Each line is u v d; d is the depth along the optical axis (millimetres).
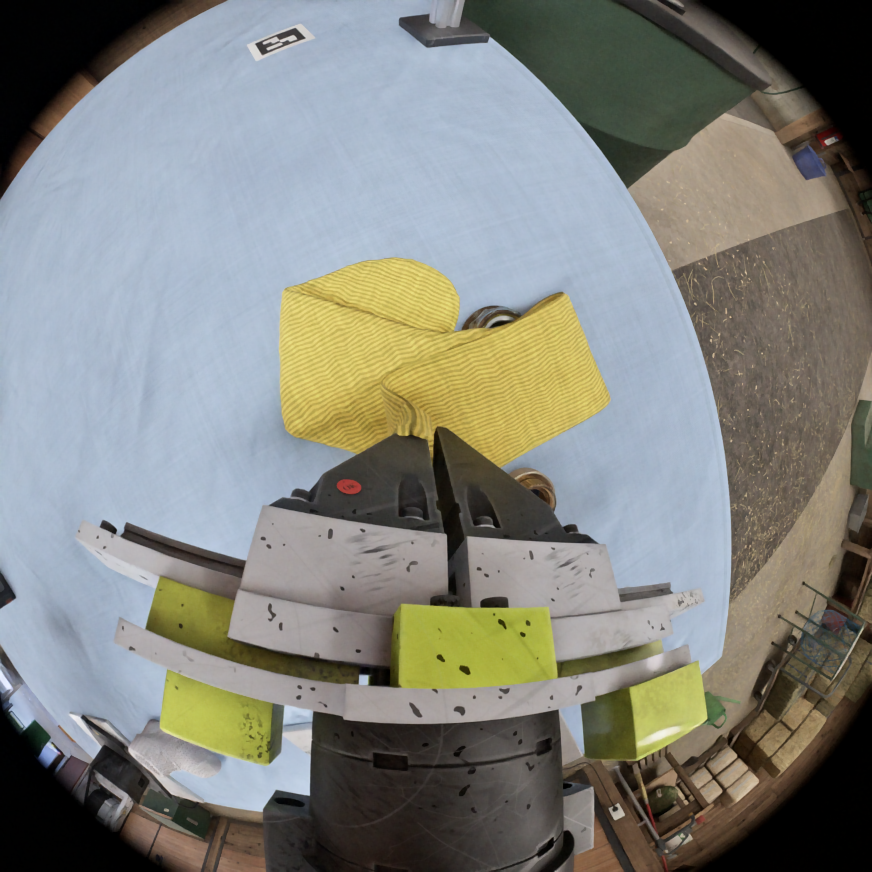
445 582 67
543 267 169
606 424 183
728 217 981
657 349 181
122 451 158
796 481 1215
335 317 152
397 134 151
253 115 137
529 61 255
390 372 160
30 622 155
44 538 153
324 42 127
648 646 71
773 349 1083
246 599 52
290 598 56
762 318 1057
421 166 156
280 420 167
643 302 177
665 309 179
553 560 77
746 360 1066
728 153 934
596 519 190
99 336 146
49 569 156
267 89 133
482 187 161
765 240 1016
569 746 214
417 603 62
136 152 124
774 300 1057
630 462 188
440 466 116
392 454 106
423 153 155
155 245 144
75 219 124
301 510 72
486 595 67
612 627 65
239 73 124
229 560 70
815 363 1150
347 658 50
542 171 161
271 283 158
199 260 150
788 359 1106
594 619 66
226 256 152
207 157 138
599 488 188
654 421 186
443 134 153
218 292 155
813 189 1030
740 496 1144
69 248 128
